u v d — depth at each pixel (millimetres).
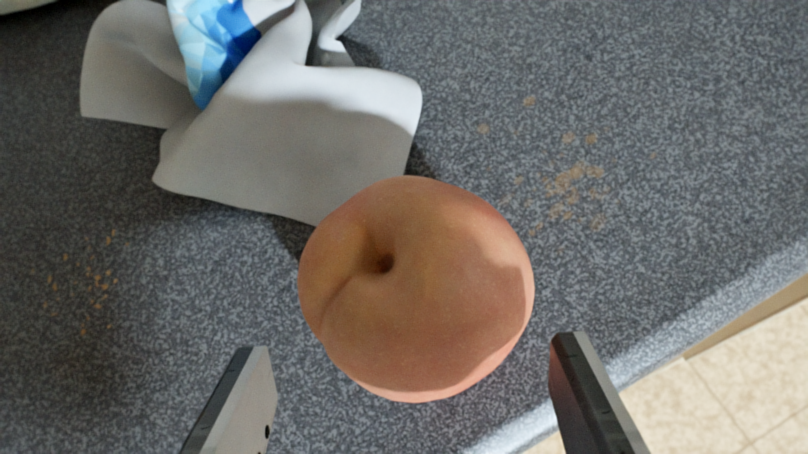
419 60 286
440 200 171
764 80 252
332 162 251
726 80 255
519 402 212
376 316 158
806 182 230
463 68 280
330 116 236
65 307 259
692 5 275
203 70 239
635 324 217
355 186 255
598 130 255
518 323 173
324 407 223
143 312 252
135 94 276
